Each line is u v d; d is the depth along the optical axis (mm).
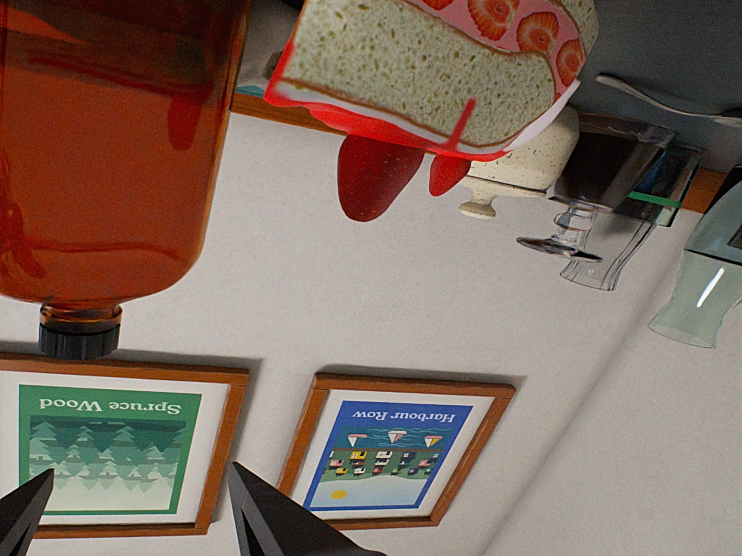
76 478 674
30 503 124
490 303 698
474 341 726
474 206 408
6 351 574
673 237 714
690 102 265
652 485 696
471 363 746
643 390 743
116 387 618
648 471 707
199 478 725
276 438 733
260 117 480
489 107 138
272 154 533
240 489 150
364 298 648
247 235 571
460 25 116
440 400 755
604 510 763
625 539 717
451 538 965
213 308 607
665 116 325
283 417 716
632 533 709
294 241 588
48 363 570
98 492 695
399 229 611
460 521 943
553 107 265
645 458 716
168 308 594
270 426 719
